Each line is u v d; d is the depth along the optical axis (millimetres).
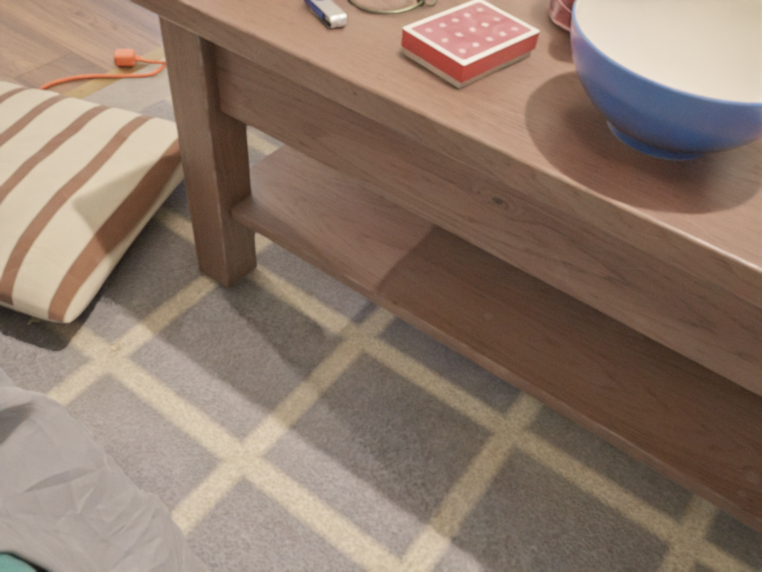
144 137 1055
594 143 568
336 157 735
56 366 899
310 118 725
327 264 860
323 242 884
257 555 757
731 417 752
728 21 593
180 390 888
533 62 646
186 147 856
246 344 944
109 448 828
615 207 522
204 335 949
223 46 679
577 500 828
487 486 831
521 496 826
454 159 641
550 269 649
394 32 665
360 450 851
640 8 602
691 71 608
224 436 850
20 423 453
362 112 619
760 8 575
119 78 1350
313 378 915
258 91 749
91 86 1325
